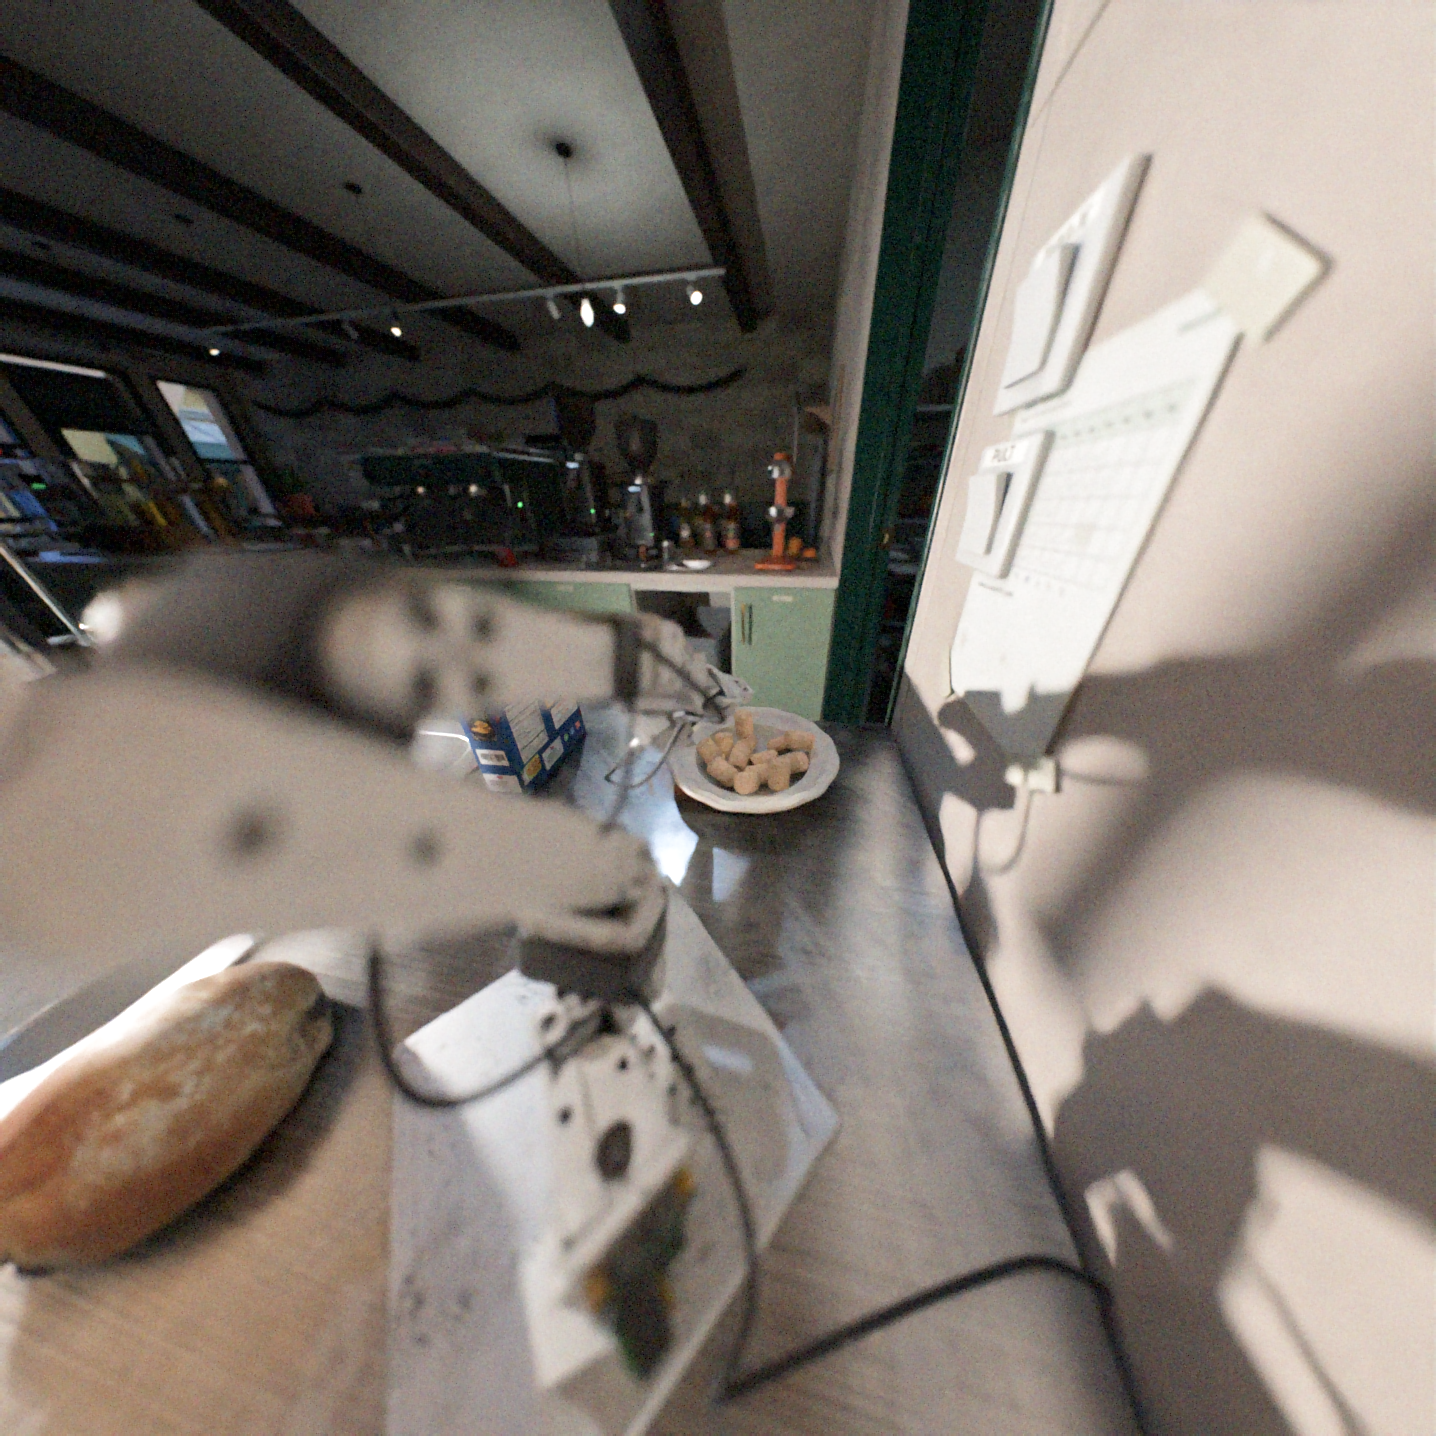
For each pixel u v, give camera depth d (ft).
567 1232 0.366
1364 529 0.302
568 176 8.203
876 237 3.428
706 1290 0.442
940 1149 0.567
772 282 12.382
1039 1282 0.471
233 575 0.174
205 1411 0.410
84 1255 0.459
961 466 1.119
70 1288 0.475
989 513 0.817
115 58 5.921
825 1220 0.513
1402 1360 0.256
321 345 16.858
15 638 0.880
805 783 1.161
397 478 5.753
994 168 7.668
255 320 14.469
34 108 6.099
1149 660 0.477
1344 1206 0.286
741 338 14.897
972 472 1.040
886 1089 0.625
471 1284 0.447
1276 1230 0.322
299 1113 0.609
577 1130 0.394
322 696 0.169
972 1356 0.431
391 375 17.794
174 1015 0.565
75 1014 1.265
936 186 2.881
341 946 0.837
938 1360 0.429
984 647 0.884
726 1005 0.689
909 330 3.265
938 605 1.219
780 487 5.017
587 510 6.097
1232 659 0.387
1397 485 0.287
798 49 5.928
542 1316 0.404
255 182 8.246
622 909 0.505
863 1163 0.556
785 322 14.438
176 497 6.924
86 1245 0.457
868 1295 0.465
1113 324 0.578
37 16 5.400
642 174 8.179
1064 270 0.627
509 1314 0.430
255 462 20.504
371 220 9.407
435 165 7.370
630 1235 0.352
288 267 11.239
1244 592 0.381
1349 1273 0.281
